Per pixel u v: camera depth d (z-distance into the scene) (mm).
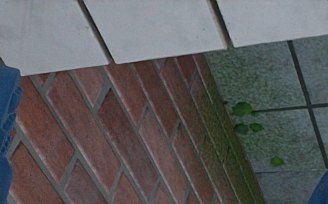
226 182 1520
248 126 1586
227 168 1534
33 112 891
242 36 453
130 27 471
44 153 905
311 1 421
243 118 1572
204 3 442
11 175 74
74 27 484
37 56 514
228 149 1554
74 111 982
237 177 1588
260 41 452
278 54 1418
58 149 935
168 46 476
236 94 1525
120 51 490
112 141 1077
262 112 1546
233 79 1497
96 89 1047
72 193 959
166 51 479
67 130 965
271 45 1407
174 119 1296
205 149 1427
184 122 1342
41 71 524
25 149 870
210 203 1421
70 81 980
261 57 1435
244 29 448
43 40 501
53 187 917
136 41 479
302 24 434
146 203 1165
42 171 899
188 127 1355
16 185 845
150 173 1183
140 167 1151
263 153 1636
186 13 451
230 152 1561
